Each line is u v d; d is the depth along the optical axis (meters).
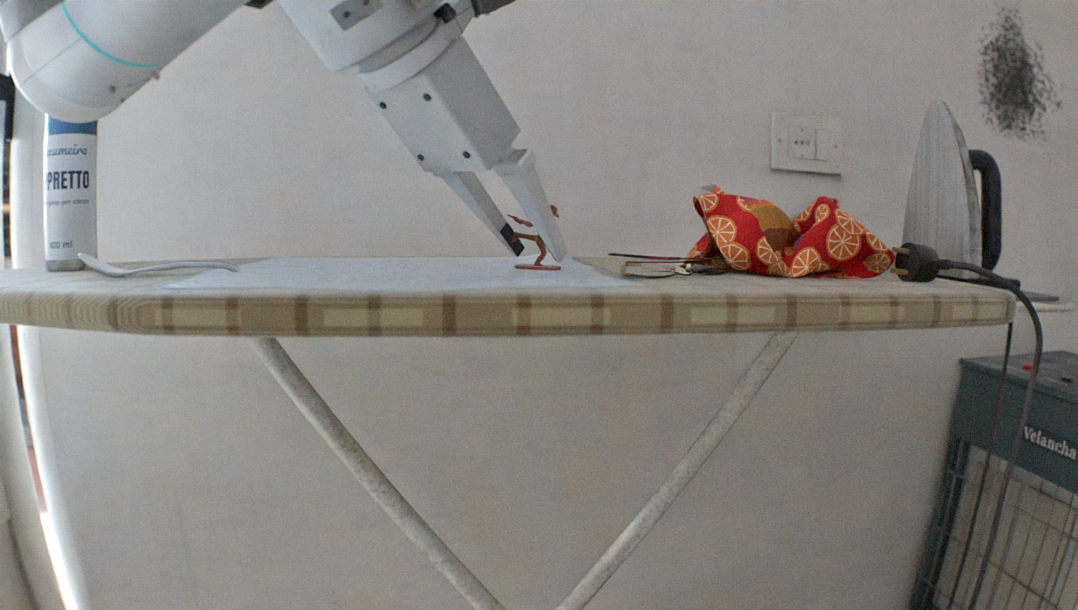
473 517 0.821
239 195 0.728
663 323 0.387
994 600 0.753
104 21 0.251
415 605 0.829
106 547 0.761
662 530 0.860
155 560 0.773
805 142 0.801
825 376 0.861
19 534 0.667
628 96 0.772
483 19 0.737
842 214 0.510
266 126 0.721
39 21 0.256
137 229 0.715
